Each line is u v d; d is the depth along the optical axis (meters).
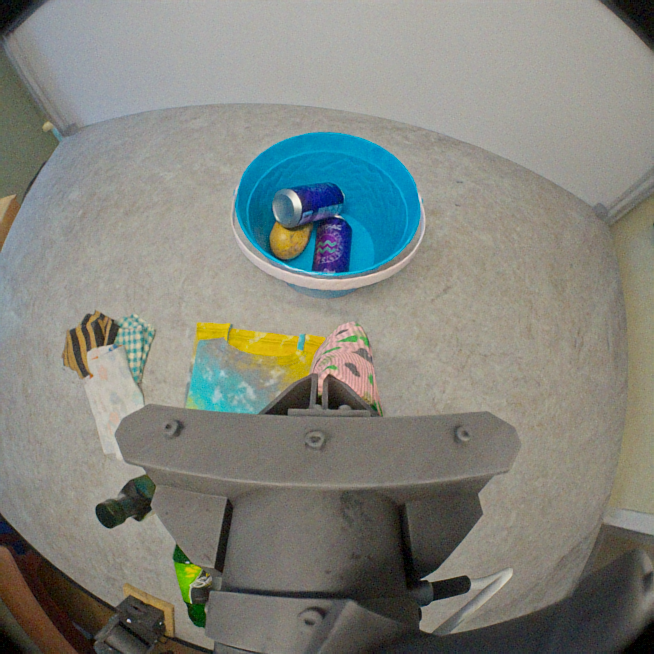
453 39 0.337
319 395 0.134
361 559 0.060
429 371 0.486
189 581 0.331
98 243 0.524
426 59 0.411
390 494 0.082
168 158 0.575
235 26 0.374
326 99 0.587
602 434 0.460
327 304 0.506
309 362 0.471
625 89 0.194
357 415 0.083
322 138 0.392
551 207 0.583
